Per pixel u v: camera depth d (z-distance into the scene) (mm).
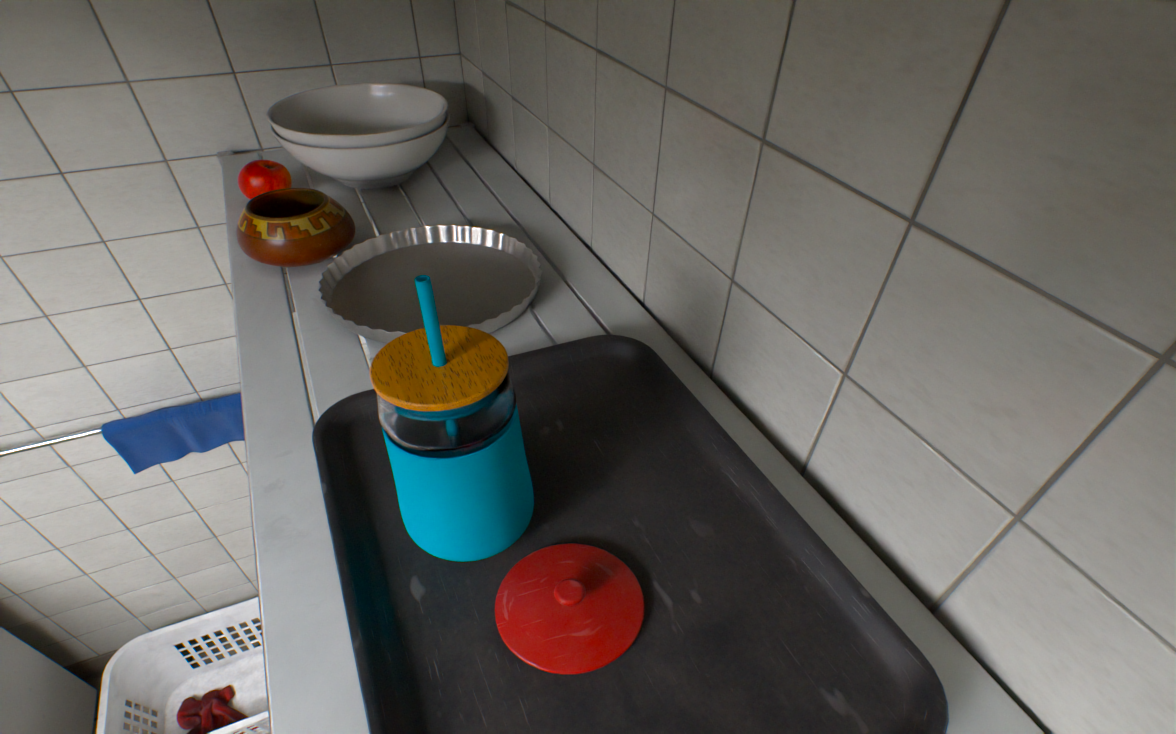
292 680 434
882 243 430
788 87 467
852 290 468
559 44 804
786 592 478
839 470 545
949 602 473
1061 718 412
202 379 1477
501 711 409
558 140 902
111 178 1133
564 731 401
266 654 448
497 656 437
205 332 1402
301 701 424
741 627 456
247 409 637
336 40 1128
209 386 1497
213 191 1215
